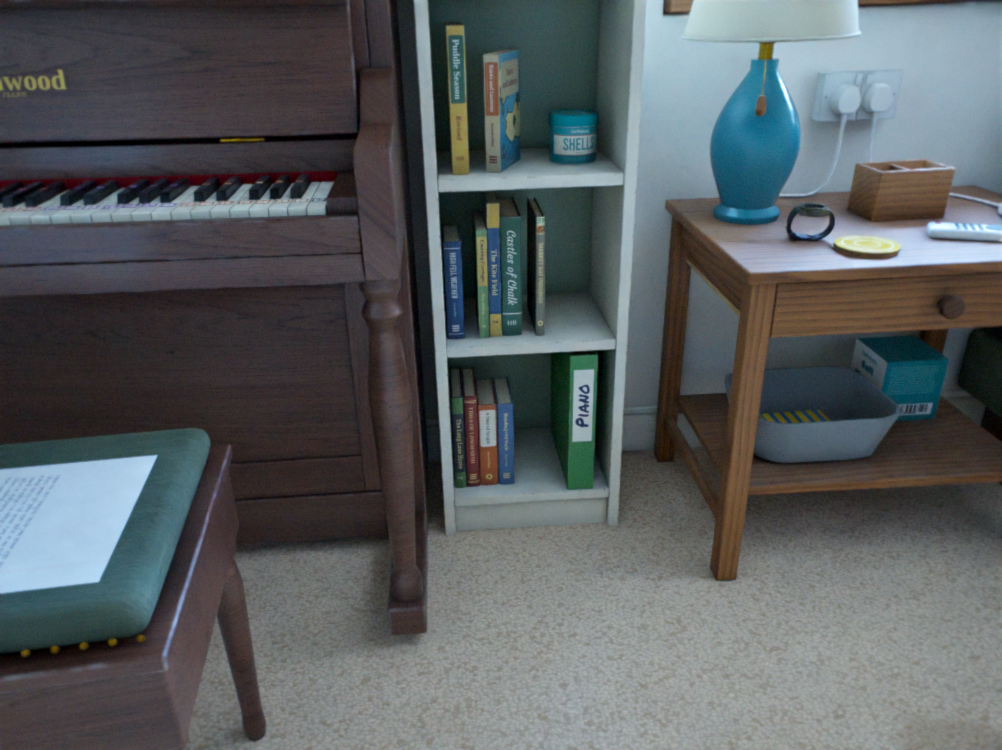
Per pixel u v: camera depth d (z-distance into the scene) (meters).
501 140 1.286
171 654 0.683
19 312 1.288
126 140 1.129
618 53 1.282
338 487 1.466
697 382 1.778
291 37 1.055
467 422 1.497
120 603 0.670
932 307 1.223
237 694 1.107
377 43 1.140
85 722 0.698
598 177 1.280
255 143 1.102
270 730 1.160
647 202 1.594
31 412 1.364
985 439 1.517
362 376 1.373
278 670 1.261
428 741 1.135
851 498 1.644
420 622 1.268
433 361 1.710
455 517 1.555
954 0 1.454
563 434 1.558
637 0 1.170
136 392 1.362
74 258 0.978
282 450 1.431
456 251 1.354
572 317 1.504
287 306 1.315
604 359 1.519
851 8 1.217
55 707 0.686
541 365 1.699
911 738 1.127
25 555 0.728
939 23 1.491
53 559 0.721
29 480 0.840
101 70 1.051
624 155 1.274
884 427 1.411
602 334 1.427
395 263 1.007
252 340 1.336
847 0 1.207
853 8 1.223
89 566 0.711
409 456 1.165
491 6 1.394
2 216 0.976
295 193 1.039
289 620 1.360
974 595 1.383
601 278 1.508
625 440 1.812
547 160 1.388
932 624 1.322
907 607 1.358
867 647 1.279
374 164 0.953
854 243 1.242
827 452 1.432
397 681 1.234
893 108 1.519
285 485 1.456
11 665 0.663
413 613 1.259
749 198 1.374
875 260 1.195
